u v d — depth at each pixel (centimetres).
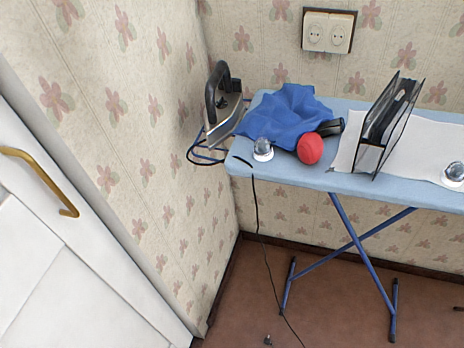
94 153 58.5
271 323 150.5
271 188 136.3
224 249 150.6
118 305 86.1
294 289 159.0
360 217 136.9
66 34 48.2
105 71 57.1
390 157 74.5
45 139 52.5
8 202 49.9
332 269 163.9
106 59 56.8
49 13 44.9
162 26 70.6
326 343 144.8
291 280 157.3
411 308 151.8
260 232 167.6
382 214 131.8
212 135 78.4
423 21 73.9
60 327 67.1
